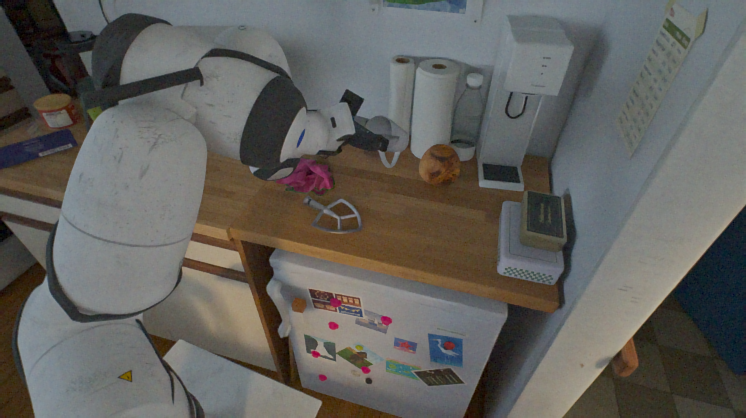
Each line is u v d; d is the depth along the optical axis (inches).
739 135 19.57
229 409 28.09
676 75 22.03
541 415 43.03
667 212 23.33
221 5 48.52
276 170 30.02
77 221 12.83
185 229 14.71
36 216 48.17
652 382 64.70
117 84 14.22
